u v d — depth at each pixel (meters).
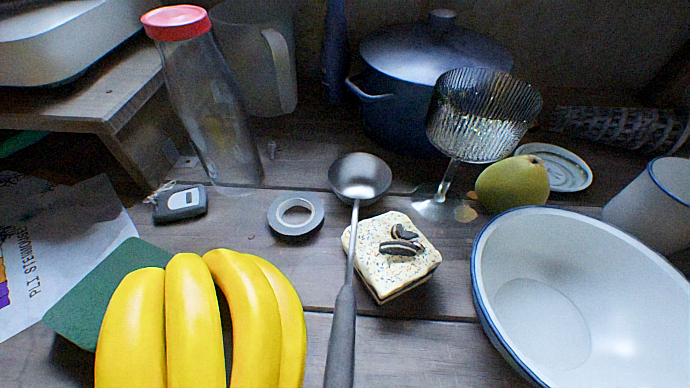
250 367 0.183
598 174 0.396
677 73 0.490
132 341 0.172
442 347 0.251
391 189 0.374
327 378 0.208
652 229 0.292
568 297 0.276
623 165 0.409
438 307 0.274
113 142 0.302
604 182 0.386
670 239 0.287
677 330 0.215
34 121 0.274
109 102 0.285
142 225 0.333
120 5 0.331
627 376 0.220
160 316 0.197
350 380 0.209
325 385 0.207
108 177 0.385
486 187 0.320
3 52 0.244
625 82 0.563
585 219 0.259
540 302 0.274
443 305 0.275
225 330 0.259
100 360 0.165
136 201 0.354
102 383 0.159
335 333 0.220
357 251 0.268
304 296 0.280
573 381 0.225
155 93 0.354
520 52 0.532
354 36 0.529
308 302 0.276
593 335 0.253
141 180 0.350
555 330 0.257
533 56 0.536
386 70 0.337
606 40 0.507
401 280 0.250
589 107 0.427
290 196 0.345
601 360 0.236
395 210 0.351
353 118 0.479
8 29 0.242
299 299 0.257
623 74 0.551
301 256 0.308
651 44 0.507
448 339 0.256
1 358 0.243
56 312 0.237
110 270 0.261
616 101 0.522
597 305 0.262
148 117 0.344
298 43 0.545
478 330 0.261
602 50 0.520
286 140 0.439
